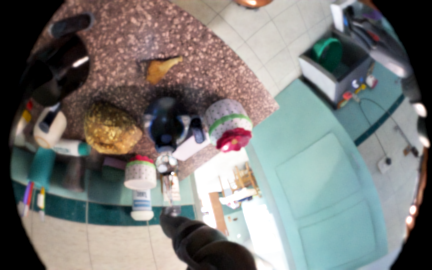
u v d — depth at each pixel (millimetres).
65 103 85
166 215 179
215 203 4607
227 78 163
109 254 159
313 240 648
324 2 282
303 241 710
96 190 233
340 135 690
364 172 481
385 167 360
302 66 898
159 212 352
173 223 156
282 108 1162
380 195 358
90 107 109
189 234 119
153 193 376
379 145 445
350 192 543
